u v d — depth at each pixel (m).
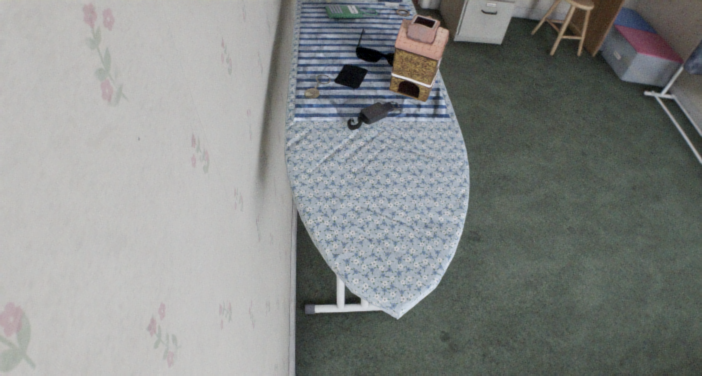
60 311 0.145
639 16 2.656
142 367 0.220
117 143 0.206
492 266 1.538
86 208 0.173
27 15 0.120
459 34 2.523
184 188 0.323
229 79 0.490
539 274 1.518
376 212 0.623
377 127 0.742
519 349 1.324
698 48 1.792
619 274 1.517
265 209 0.817
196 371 0.324
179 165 0.311
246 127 0.613
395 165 0.685
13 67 0.116
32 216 0.131
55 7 0.137
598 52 2.708
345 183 0.656
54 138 0.146
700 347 1.279
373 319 1.391
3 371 0.103
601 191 1.810
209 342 0.373
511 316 1.405
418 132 0.739
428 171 0.680
